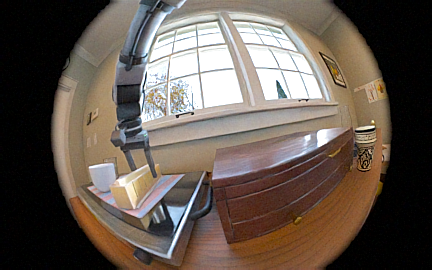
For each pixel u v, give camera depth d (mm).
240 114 472
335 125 503
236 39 513
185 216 115
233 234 92
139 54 93
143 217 89
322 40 622
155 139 455
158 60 569
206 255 64
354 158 115
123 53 73
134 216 83
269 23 650
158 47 625
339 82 535
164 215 107
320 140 122
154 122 536
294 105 453
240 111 443
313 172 93
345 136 102
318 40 605
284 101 560
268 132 485
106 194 108
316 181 93
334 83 539
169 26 581
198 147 474
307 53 564
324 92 557
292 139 221
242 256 58
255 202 89
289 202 90
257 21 651
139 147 186
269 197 90
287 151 129
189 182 251
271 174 92
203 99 557
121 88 119
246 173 92
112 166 164
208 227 127
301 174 93
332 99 501
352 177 74
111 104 479
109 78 495
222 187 90
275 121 472
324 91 554
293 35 594
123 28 362
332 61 562
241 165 119
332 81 539
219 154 233
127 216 76
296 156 96
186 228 96
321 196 91
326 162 95
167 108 550
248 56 502
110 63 511
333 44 464
